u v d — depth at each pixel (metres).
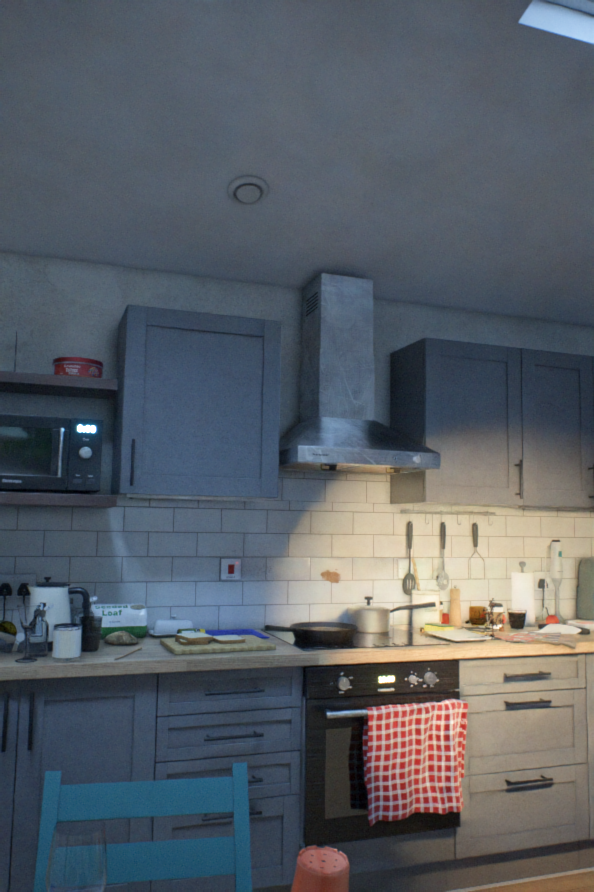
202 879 2.405
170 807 1.595
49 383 2.719
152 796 1.600
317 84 2.301
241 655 2.494
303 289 3.333
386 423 3.428
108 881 1.500
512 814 2.808
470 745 2.777
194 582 3.057
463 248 3.153
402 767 2.542
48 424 2.592
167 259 3.068
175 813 1.590
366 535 3.331
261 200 2.757
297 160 2.598
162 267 3.116
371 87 2.328
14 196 2.657
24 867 2.237
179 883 2.380
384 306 3.482
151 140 2.462
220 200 2.759
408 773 2.554
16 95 2.254
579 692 2.948
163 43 2.126
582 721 2.940
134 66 2.190
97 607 2.787
